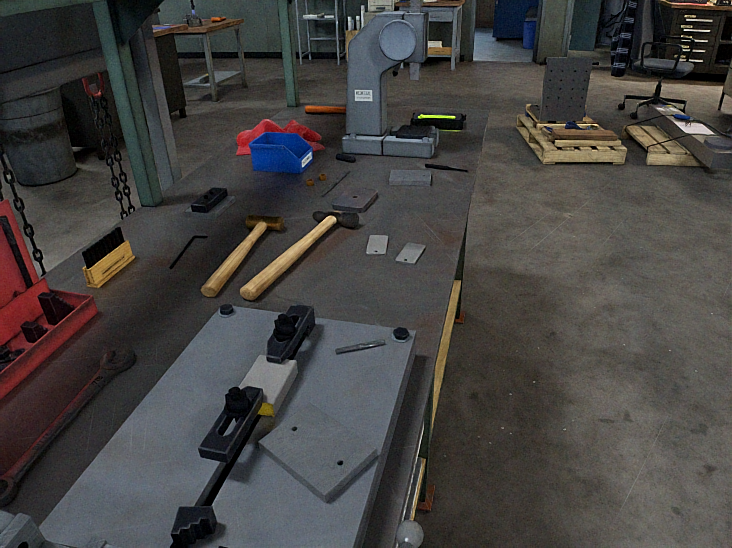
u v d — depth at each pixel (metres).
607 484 1.589
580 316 2.329
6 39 1.043
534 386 1.966
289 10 1.844
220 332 0.748
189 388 0.652
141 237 1.110
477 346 2.175
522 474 1.635
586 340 2.186
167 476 0.540
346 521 0.493
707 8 6.003
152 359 0.770
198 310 0.875
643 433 1.753
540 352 2.131
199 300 0.900
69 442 0.637
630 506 1.520
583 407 1.867
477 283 2.582
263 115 5.388
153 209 1.232
